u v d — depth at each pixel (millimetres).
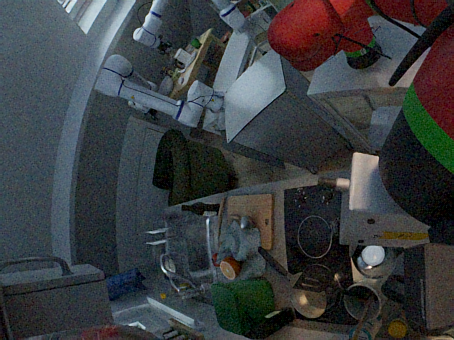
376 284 542
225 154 1553
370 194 152
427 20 203
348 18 234
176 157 795
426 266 104
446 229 128
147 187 847
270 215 638
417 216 136
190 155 947
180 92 861
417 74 92
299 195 630
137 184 728
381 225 170
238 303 458
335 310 648
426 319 99
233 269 590
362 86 671
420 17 202
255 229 626
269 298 624
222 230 653
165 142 803
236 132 677
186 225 653
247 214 638
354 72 671
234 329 446
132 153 632
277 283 653
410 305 116
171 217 649
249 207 638
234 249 611
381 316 653
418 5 181
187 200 949
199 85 710
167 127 1161
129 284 402
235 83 677
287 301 653
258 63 677
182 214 649
